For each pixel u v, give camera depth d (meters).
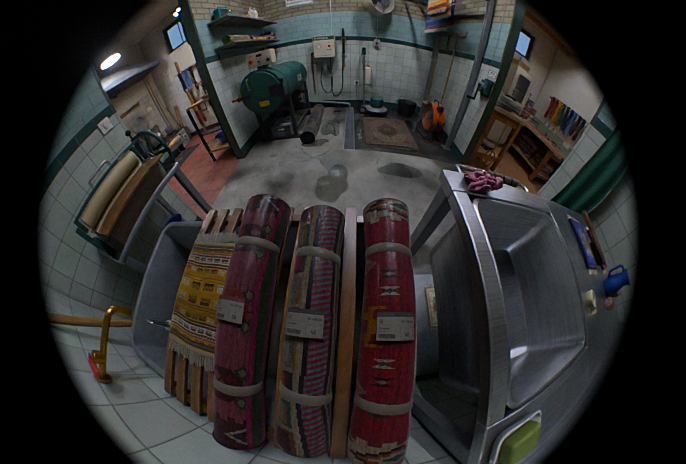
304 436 0.137
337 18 1.191
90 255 0.261
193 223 0.499
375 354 0.205
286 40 1.490
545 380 0.085
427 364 0.608
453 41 0.957
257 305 0.256
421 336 0.682
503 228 0.349
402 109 2.281
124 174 0.353
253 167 1.740
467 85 1.068
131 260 0.356
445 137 1.910
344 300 0.324
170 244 0.528
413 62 1.704
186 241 0.613
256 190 1.529
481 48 0.618
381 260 0.277
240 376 0.186
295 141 1.973
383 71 1.955
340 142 1.900
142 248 0.662
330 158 1.724
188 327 0.280
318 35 1.456
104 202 0.267
